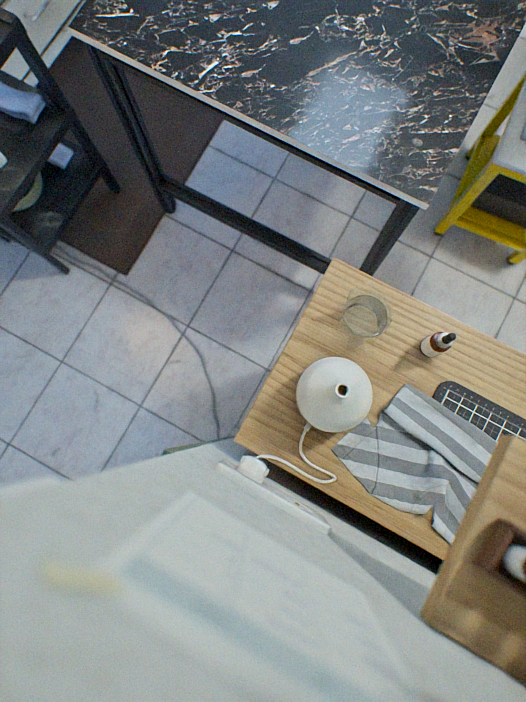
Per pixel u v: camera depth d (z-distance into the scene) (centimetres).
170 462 43.2
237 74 92.9
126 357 164.6
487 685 29.0
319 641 20.4
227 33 94.6
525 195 146.6
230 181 175.8
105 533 19.4
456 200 158.9
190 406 161.3
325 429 68.3
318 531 51.5
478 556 35.8
